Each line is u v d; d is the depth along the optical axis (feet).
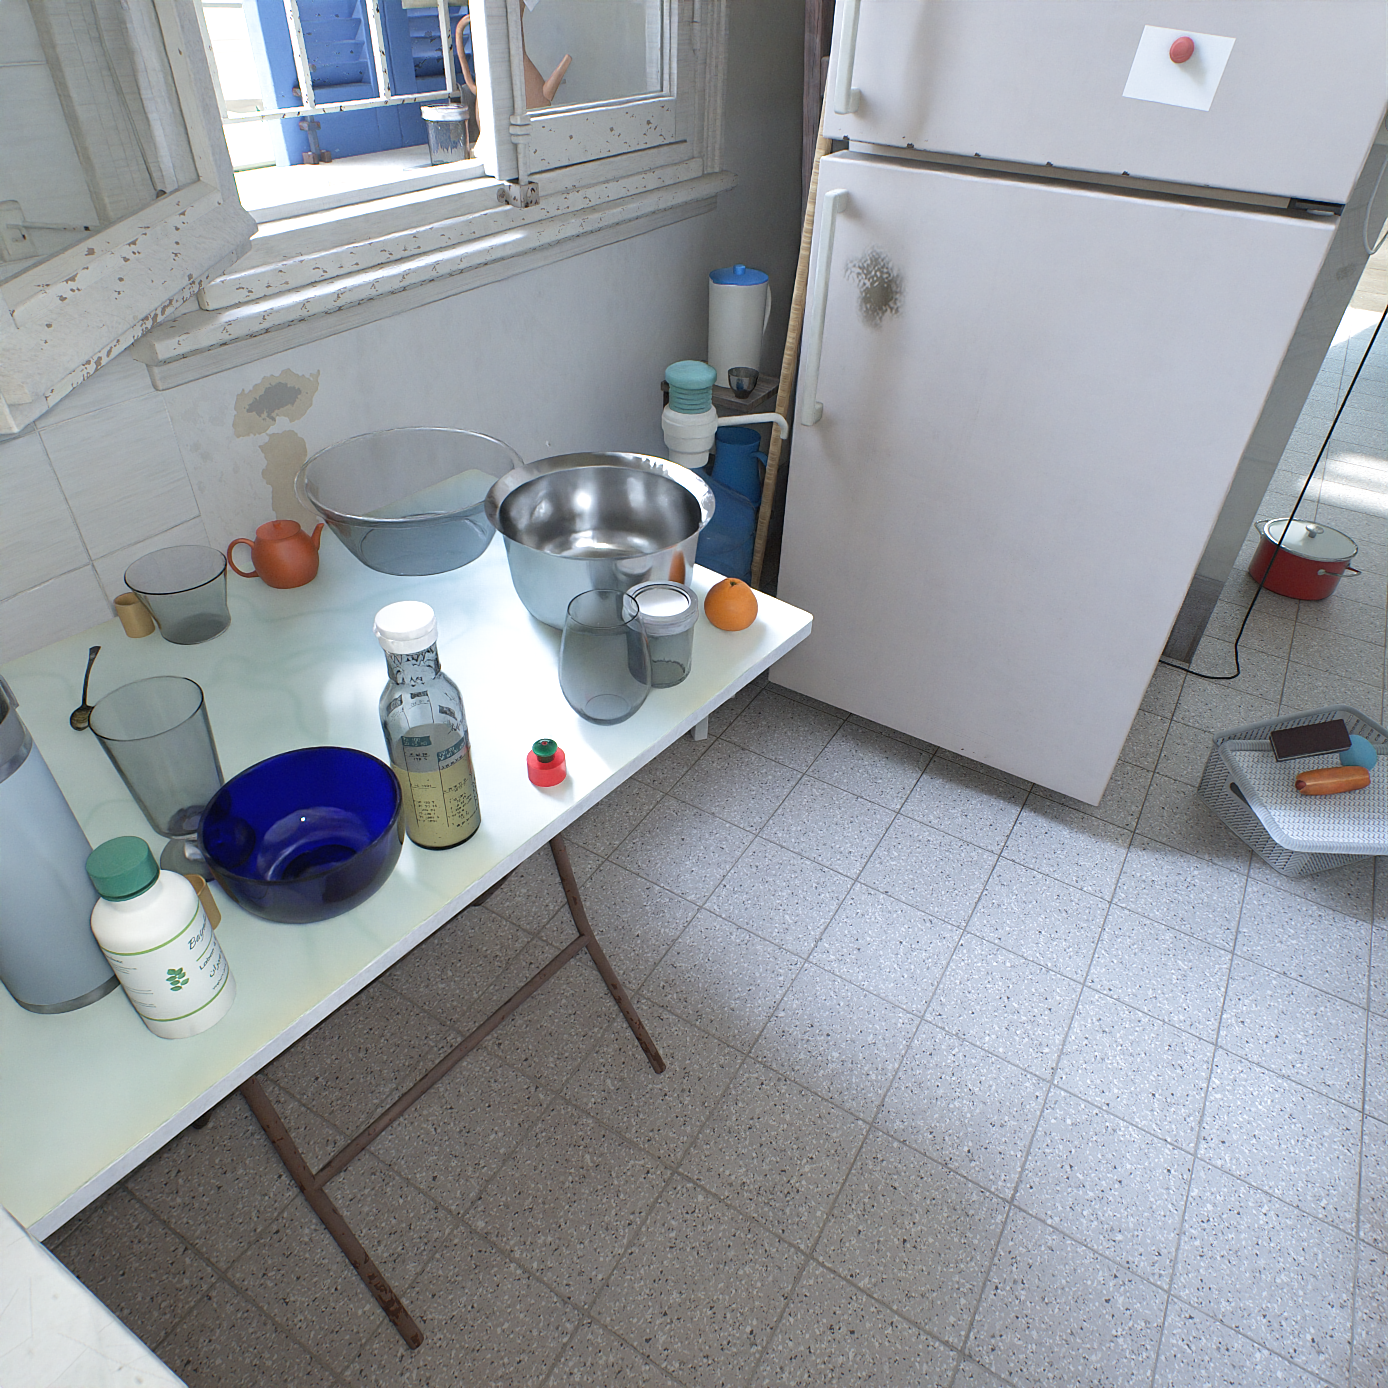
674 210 5.701
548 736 2.902
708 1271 4.000
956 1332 3.854
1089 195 4.178
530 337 5.085
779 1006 5.016
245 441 3.830
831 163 4.672
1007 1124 4.550
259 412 3.839
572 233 4.812
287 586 3.491
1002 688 5.722
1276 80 3.660
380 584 3.551
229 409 3.721
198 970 1.993
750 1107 4.572
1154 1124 4.576
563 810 2.657
